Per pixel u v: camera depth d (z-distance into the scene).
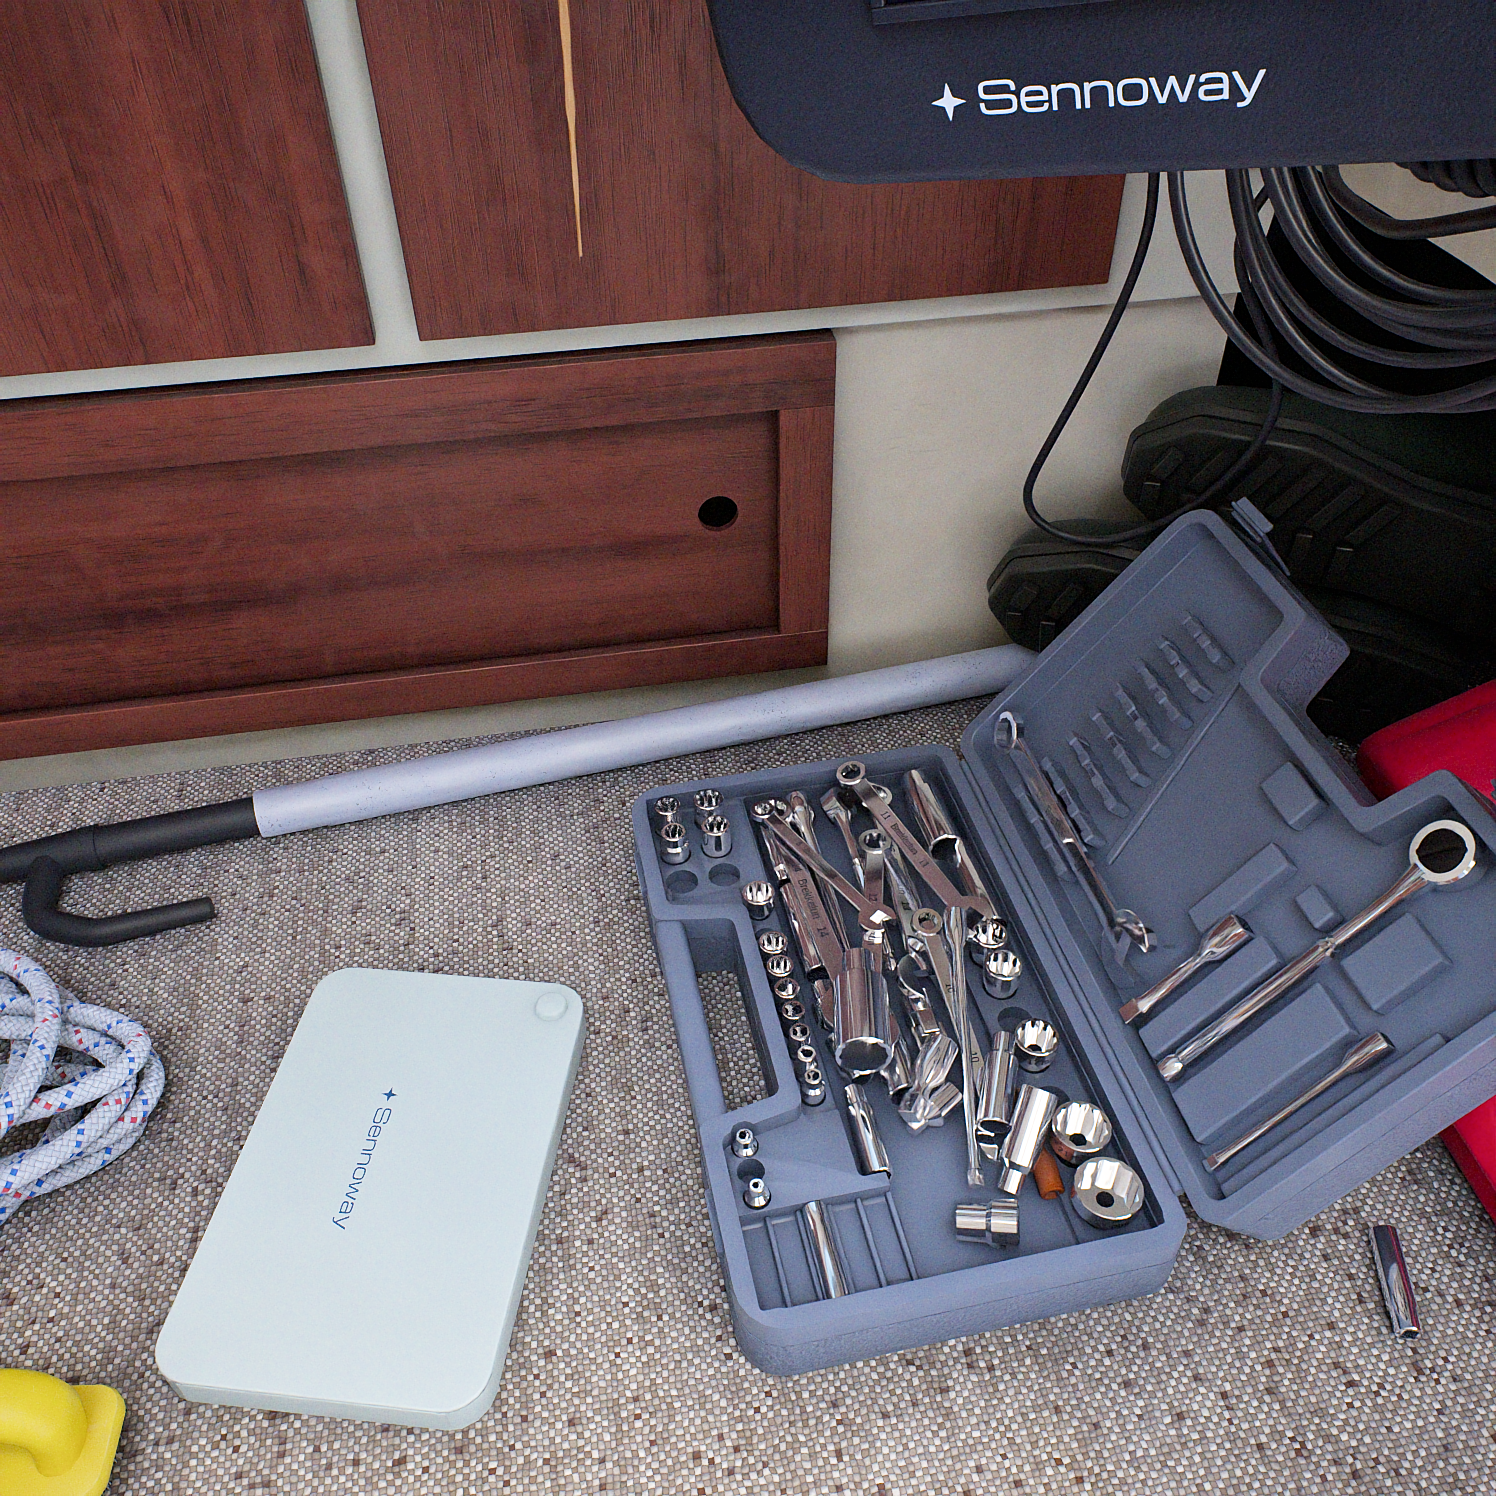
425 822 0.862
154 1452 0.575
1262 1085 0.607
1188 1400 0.585
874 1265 0.605
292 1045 0.708
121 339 0.727
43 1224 0.655
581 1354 0.604
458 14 0.653
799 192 0.737
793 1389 0.591
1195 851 0.696
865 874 0.760
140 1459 0.573
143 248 0.699
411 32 0.654
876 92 0.200
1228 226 0.808
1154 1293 0.621
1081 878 0.731
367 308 0.739
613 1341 0.608
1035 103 0.191
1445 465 0.811
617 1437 0.577
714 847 0.787
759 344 0.798
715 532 0.894
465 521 0.857
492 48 0.665
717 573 0.915
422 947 0.784
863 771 0.817
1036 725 0.821
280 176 0.687
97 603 0.851
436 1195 0.642
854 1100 0.664
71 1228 0.653
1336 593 0.871
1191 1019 0.648
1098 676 0.796
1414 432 0.815
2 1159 0.647
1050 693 0.822
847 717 0.914
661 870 0.785
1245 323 1.302
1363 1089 0.571
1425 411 0.335
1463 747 0.672
